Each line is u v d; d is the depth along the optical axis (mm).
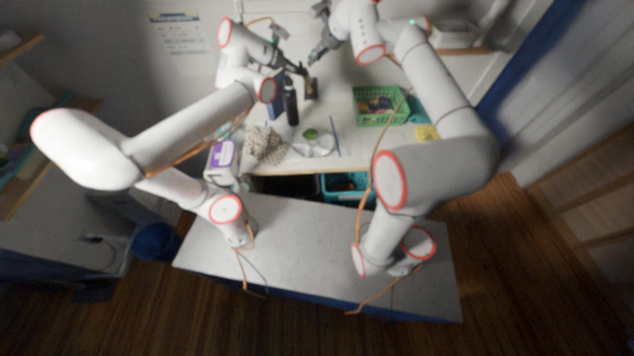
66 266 1246
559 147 1674
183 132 449
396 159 336
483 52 930
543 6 920
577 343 1331
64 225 1185
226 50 585
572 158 1619
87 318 1407
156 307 1447
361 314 1428
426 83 462
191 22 914
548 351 1310
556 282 1534
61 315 1415
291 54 1053
